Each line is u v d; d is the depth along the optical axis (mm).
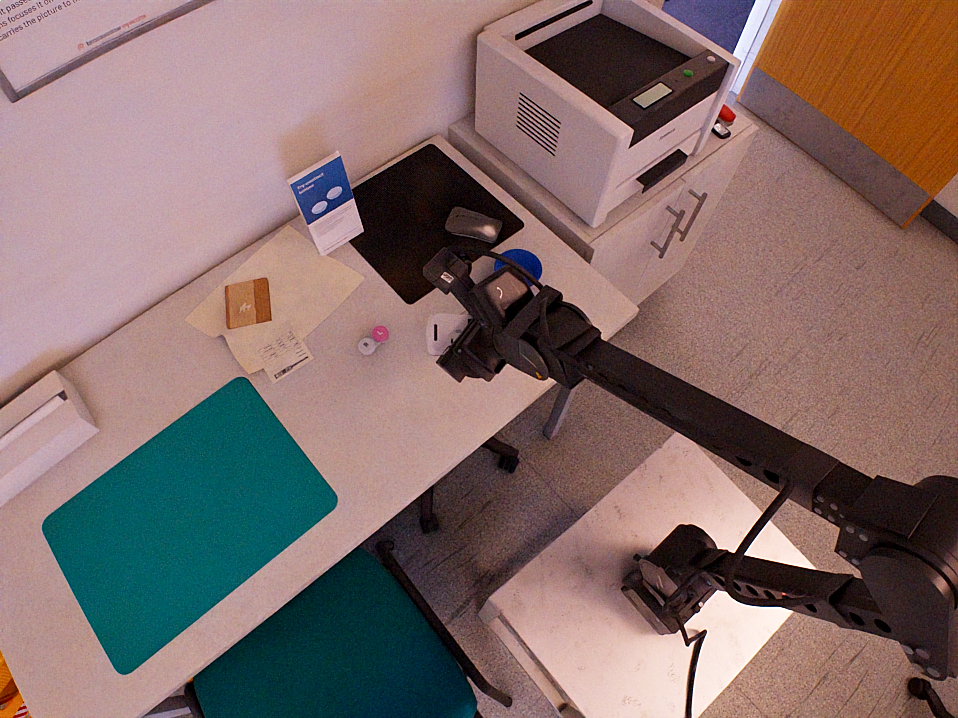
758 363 1844
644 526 892
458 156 1232
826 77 2034
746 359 1850
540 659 802
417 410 966
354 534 871
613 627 823
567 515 1611
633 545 878
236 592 826
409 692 1004
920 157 1912
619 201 1159
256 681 1001
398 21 984
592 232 1158
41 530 852
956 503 342
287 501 888
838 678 1415
